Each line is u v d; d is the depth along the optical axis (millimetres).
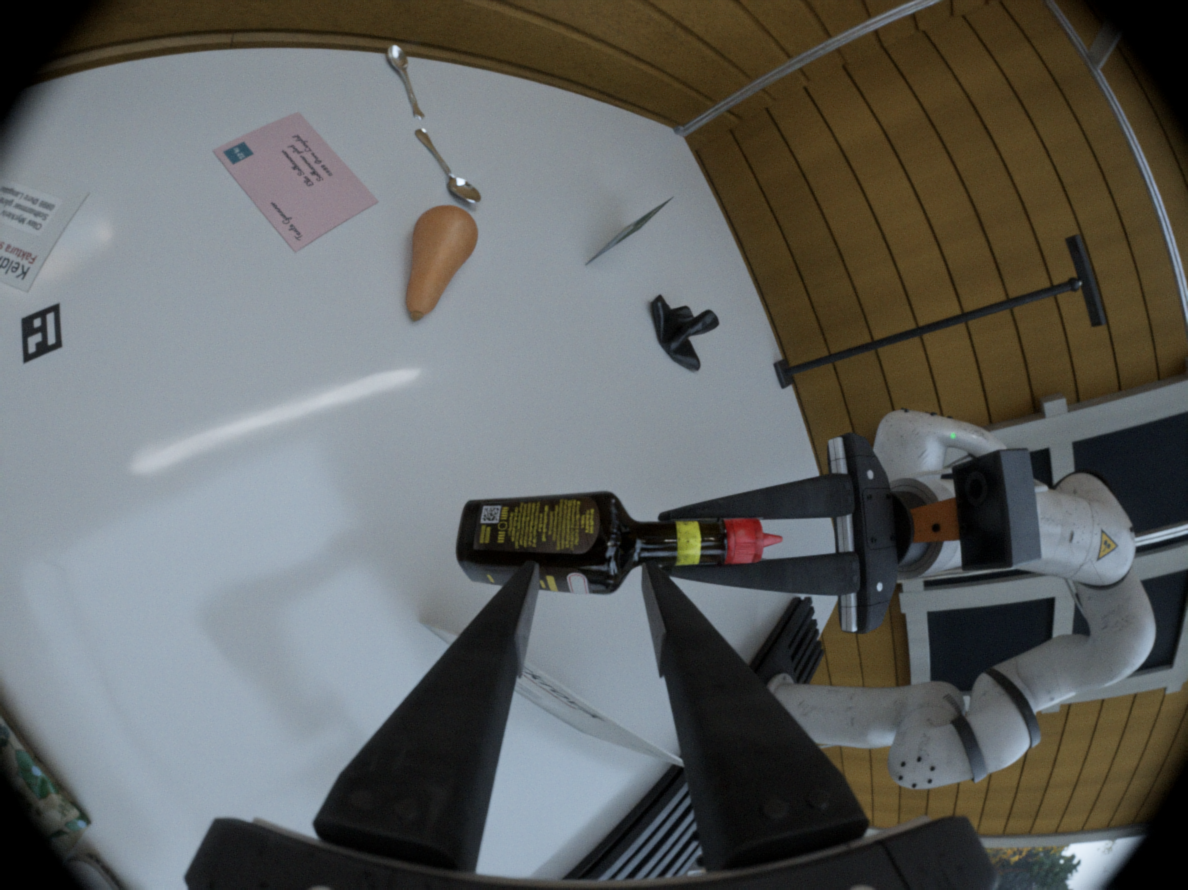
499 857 347
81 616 175
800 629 756
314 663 300
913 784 370
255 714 254
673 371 692
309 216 355
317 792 265
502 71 703
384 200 416
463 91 516
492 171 526
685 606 138
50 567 164
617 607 526
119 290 227
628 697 508
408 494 389
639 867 414
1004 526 181
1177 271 305
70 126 161
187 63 248
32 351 166
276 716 265
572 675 464
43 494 169
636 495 584
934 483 277
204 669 237
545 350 529
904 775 381
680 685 101
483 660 107
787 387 990
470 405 450
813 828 51
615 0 576
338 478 349
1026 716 289
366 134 408
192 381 273
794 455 943
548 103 636
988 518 194
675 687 105
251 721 250
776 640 732
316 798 262
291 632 294
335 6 388
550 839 390
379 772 64
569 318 566
